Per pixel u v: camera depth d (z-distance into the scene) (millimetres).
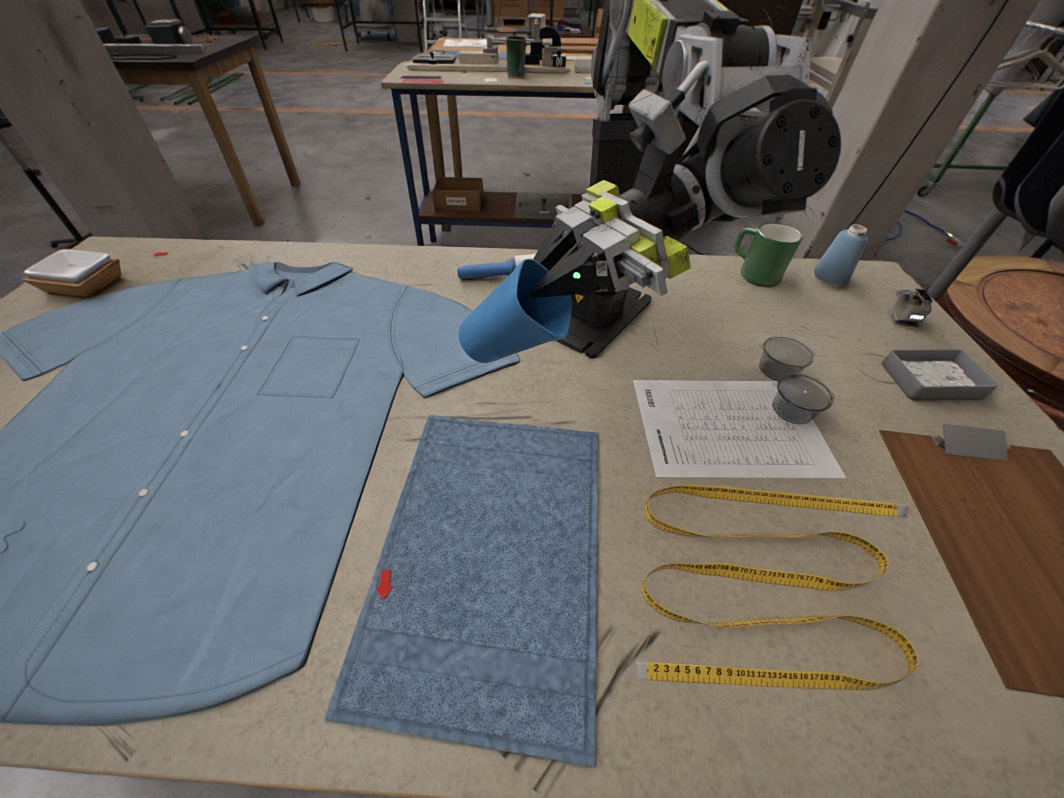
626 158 601
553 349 750
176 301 829
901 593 483
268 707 409
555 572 492
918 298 776
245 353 730
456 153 2989
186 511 538
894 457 602
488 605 468
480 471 580
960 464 595
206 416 639
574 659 434
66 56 1785
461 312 813
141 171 2156
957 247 2675
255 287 858
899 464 594
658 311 825
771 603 475
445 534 521
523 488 564
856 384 700
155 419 636
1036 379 1298
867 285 890
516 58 1822
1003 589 483
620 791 372
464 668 428
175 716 404
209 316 798
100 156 1968
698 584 489
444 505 546
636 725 403
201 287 861
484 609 465
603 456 603
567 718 402
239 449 601
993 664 437
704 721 405
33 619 454
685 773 380
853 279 904
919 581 492
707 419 648
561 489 563
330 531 524
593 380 701
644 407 663
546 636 448
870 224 2028
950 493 564
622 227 355
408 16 6626
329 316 801
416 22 6564
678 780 377
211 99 2320
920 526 537
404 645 441
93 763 380
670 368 721
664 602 476
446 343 753
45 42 1706
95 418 636
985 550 513
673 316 815
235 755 385
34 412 644
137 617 457
